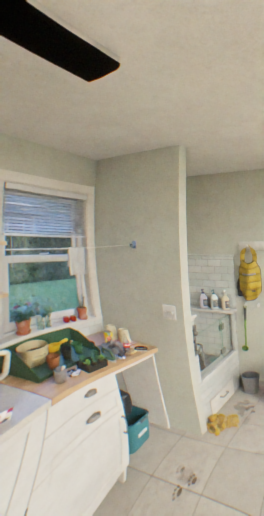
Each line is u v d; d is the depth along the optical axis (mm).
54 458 1064
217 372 2453
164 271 2078
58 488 1089
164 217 2123
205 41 931
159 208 2143
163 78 1163
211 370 2384
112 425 1363
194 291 3216
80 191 2173
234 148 2325
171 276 2057
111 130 1713
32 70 856
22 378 1187
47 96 1097
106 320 2205
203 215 3292
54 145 1832
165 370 1998
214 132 1921
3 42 689
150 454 1580
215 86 1284
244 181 3203
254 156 2605
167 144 2119
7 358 1114
